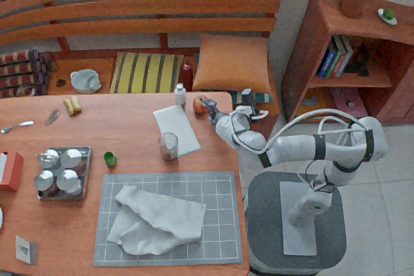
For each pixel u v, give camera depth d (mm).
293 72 1838
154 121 1154
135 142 1108
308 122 2040
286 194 1477
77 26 1578
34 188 1016
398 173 1868
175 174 1043
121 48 1793
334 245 1364
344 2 1304
